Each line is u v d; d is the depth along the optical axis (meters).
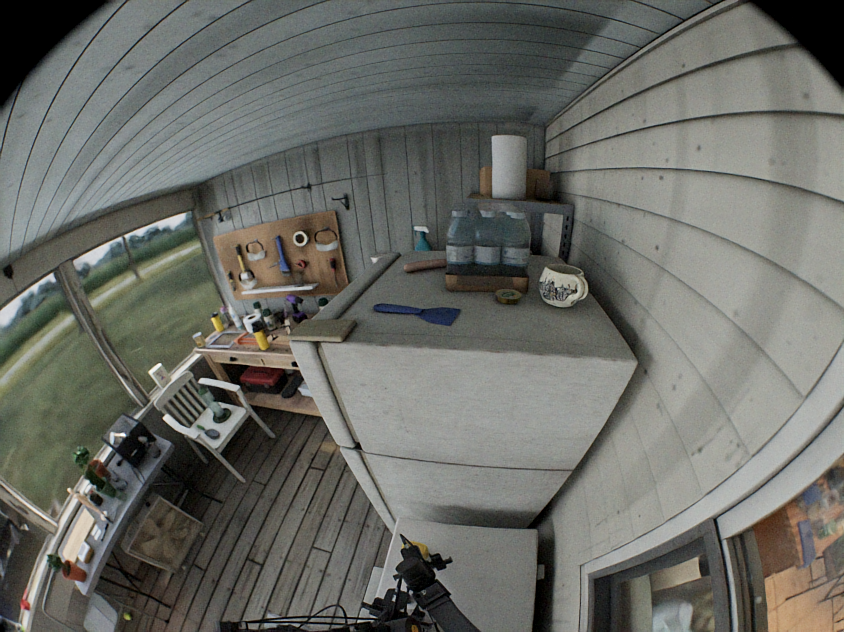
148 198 1.103
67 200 0.332
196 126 0.462
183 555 1.175
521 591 0.631
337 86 0.511
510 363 0.467
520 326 0.519
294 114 0.685
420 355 0.489
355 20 0.188
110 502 0.818
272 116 0.639
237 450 2.065
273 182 1.455
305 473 1.913
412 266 0.786
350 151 1.296
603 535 0.493
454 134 1.169
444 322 0.535
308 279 1.931
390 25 0.221
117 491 0.891
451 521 1.064
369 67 0.413
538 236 1.479
